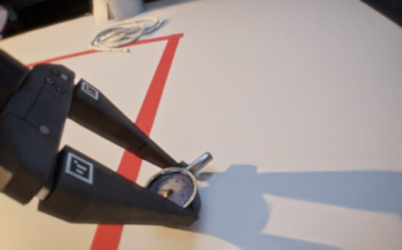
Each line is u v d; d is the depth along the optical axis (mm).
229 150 319
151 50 609
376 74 386
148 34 706
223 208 258
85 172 152
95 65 606
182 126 370
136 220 183
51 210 136
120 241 247
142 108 423
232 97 403
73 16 2855
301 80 407
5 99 146
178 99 425
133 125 267
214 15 737
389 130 292
